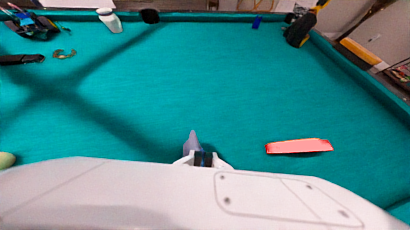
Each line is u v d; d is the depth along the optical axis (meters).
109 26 0.535
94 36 0.541
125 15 0.599
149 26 0.633
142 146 0.313
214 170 0.065
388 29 1.822
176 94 0.414
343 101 0.477
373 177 0.330
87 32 0.551
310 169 0.324
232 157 0.321
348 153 0.360
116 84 0.411
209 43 0.603
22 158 0.274
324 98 0.475
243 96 0.439
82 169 0.052
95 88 0.394
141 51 0.517
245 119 0.388
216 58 0.543
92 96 0.377
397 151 0.380
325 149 0.255
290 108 0.431
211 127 0.361
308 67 0.577
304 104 0.448
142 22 0.647
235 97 0.433
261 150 0.339
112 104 0.369
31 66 0.416
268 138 0.360
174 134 0.339
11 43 0.466
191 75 0.470
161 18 0.652
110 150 0.301
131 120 0.348
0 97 0.346
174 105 0.389
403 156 0.373
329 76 0.555
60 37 0.514
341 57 0.587
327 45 0.637
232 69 0.514
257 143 0.349
